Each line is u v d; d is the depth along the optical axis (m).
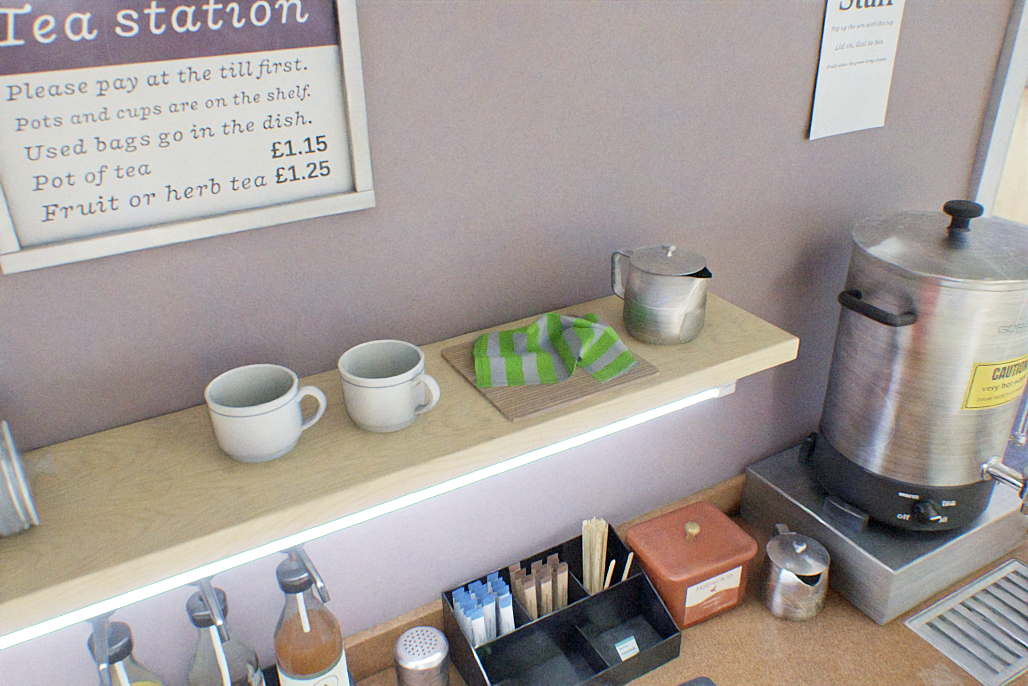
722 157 1.085
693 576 1.125
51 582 0.634
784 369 1.334
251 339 0.861
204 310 0.824
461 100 0.871
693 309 0.936
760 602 1.227
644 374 0.890
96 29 0.677
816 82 1.116
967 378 1.072
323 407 0.777
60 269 0.743
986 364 1.062
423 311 0.951
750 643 1.159
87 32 0.675
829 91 1.129
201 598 0.851
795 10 1.048
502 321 1.013
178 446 0.792
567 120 0.945
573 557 1.207
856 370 1.160
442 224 0.918
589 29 0.913
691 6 0.967
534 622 1.089
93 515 0.704
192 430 0.816
